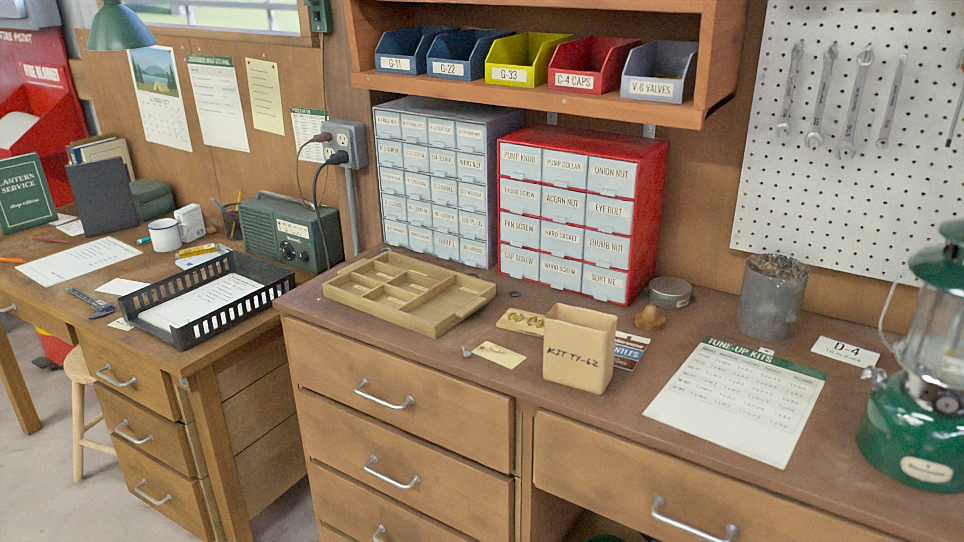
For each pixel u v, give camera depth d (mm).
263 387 1802
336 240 1899
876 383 939
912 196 1115
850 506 862
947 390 851
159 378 1551
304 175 1947
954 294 780
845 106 1118
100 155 2299
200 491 1715
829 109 1133
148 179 2350
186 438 1643
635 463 1021
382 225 1677
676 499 1004
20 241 2118
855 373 1123
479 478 1235
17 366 2327
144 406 1690
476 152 1391
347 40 1504
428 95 1328
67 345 2746
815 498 882
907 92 1063
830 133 1146
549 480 1137
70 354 2076
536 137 1356
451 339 1240
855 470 920
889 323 1233
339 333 1313
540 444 1116
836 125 1136
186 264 1913
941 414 848
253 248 1985
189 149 2201
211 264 1823
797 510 900
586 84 1170
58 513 2084
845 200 1174
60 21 2343
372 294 1362
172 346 1550
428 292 1354
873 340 1214
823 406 1046
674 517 1020
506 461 1177
